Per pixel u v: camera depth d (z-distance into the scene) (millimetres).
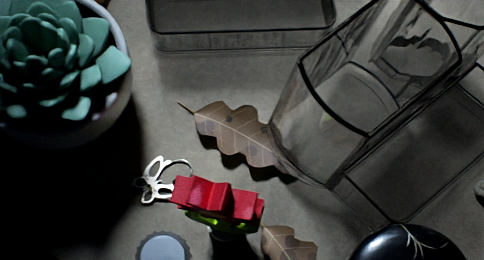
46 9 508
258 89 587
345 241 568
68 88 509
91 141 549
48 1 521
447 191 574
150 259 560
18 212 572
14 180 576
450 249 502
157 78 589
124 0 599
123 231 569
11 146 580
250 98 586
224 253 567
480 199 573
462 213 572
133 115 584
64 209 572
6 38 494
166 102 586
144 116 584
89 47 504
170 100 586
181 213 572
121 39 525
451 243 504
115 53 516
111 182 575
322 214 572
